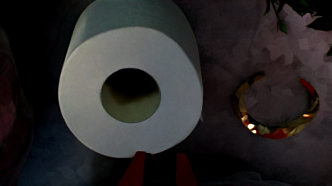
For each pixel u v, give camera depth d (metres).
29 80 0.684
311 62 0.676
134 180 0.251
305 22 0.660
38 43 0.669
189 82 0.579
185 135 0.598
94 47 0.568
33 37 0.667
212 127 0.703
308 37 0.666
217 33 0.665
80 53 0.570
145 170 0.260
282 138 0.697
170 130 0.596
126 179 0.252
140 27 0.561
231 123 0.701
